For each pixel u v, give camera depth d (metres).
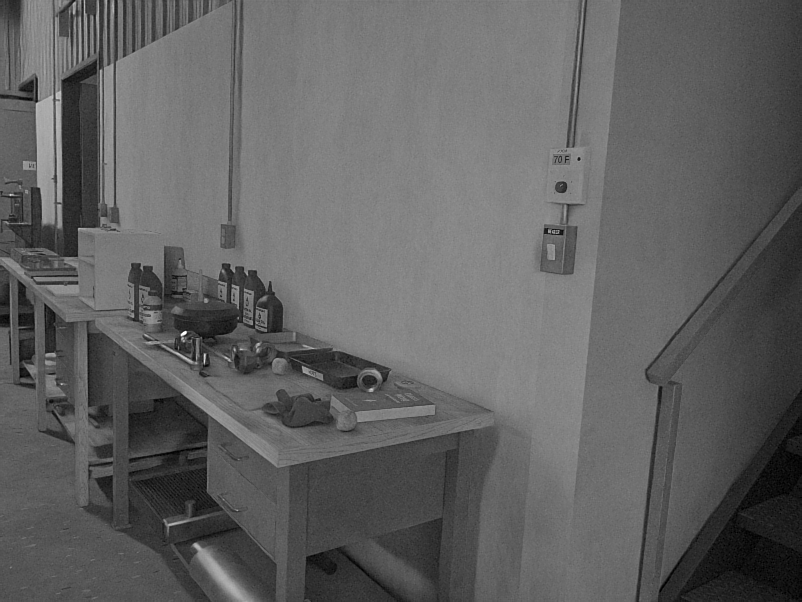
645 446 1.806
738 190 1.892
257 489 1.669
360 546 2.465
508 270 1.810
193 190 3.739
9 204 8.990
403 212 2.180
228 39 3.271
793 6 1.922
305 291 2.734
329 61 2.517
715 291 1.858
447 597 1.870
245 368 2.013
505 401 1.837
